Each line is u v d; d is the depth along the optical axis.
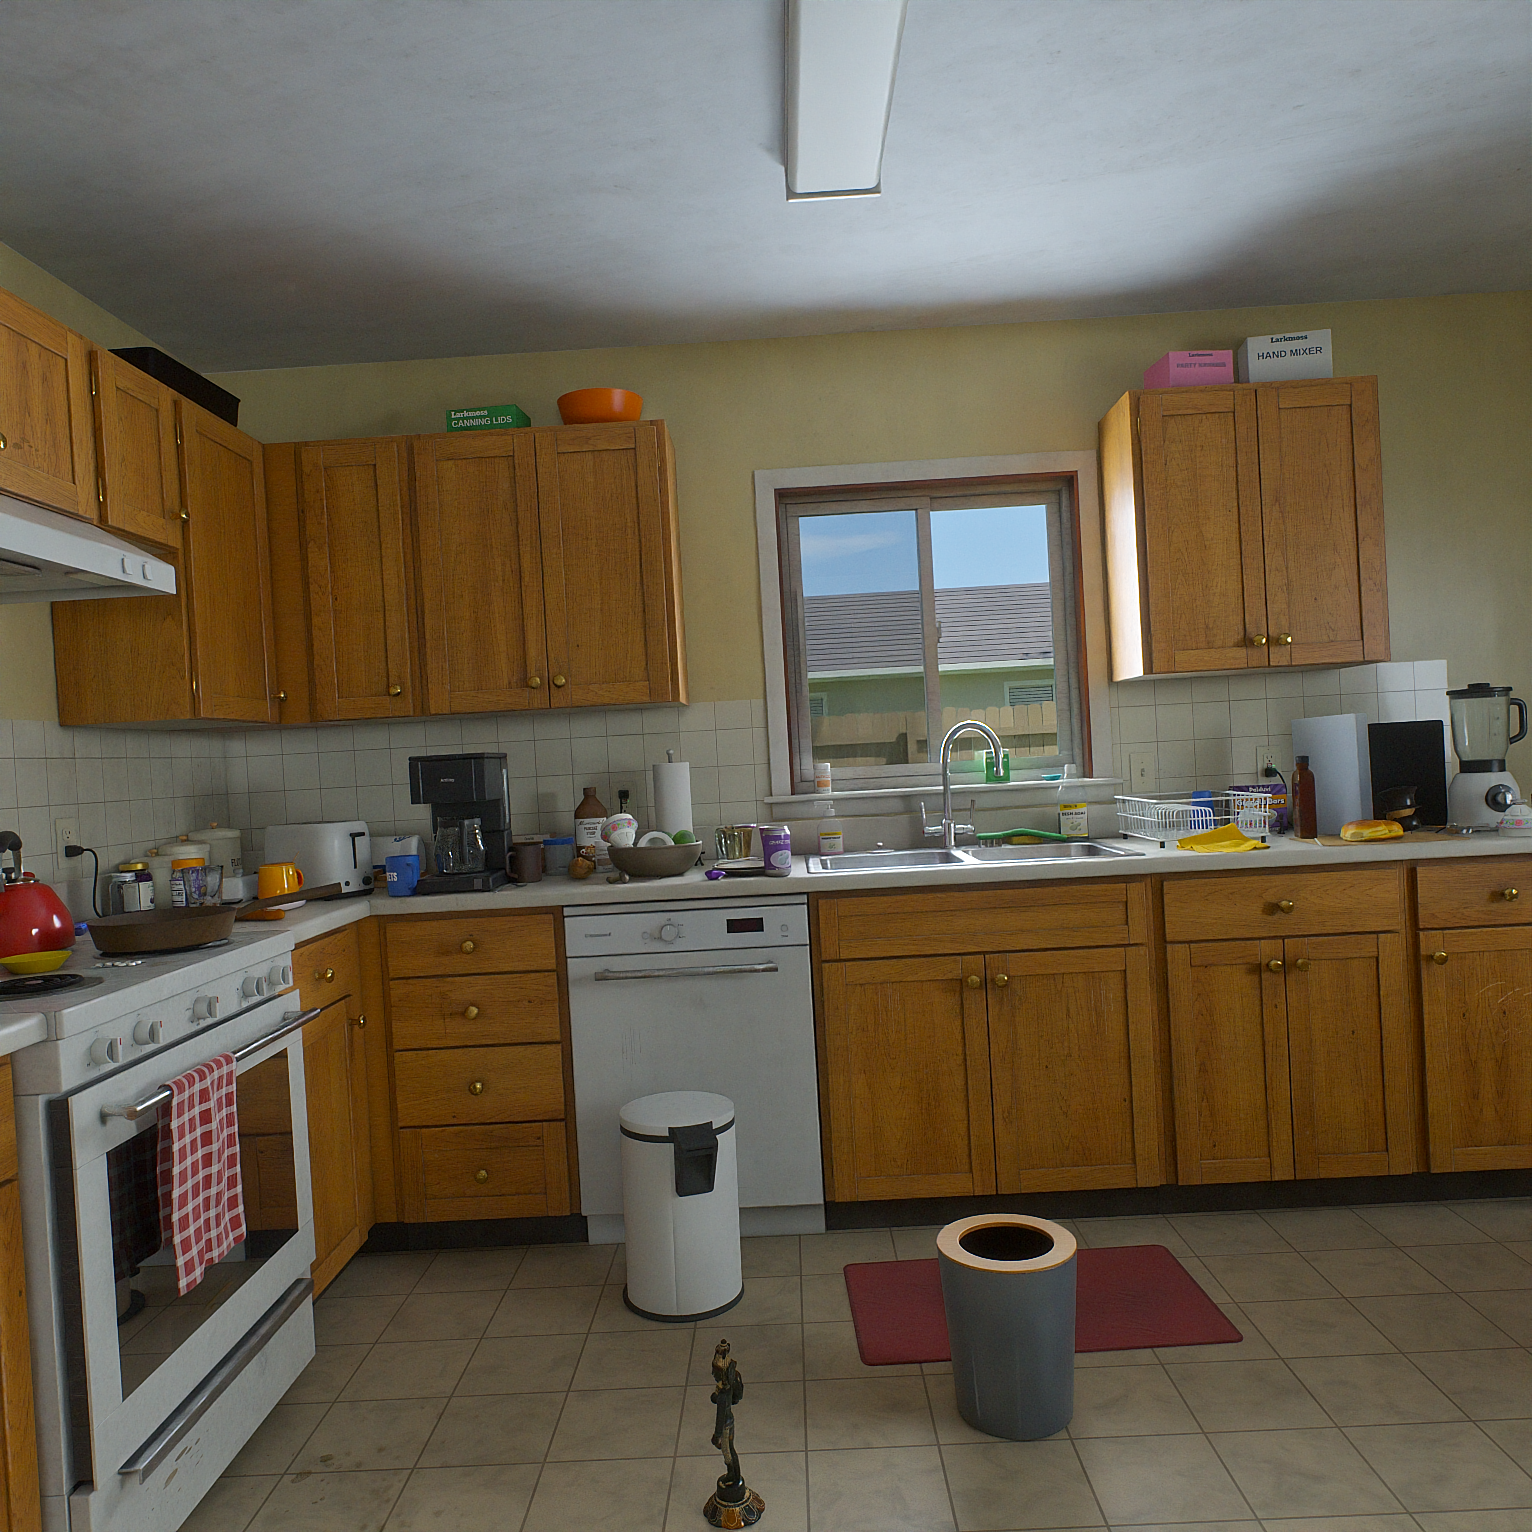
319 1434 2.168
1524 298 3.401
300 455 3.162
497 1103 2.881
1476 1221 2.805
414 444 3.137
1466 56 2.185
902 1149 2.871
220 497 2.875
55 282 2.779
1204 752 3.439
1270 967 2.807
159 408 2.597
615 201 2.560
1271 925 2.839
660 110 2.214
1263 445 3.096
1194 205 2.738
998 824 3.426
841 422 3.443
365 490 3.149
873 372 3.439
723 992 2.859
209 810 3.376
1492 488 3.412
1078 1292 2.549
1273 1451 1.956
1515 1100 2.842
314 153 2.296
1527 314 3.402
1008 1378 2.017
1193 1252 2.723
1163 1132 2.871
